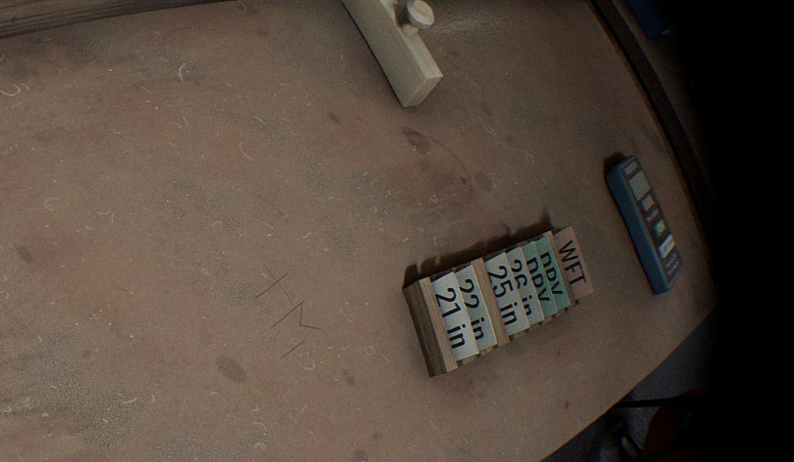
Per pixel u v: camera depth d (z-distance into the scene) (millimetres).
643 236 382
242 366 380
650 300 385
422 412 366
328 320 389
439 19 480
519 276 360
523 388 367
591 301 387
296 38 464
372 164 426
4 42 461
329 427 366
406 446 359
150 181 421
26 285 399
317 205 415
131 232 409
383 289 395
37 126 436
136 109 440
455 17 482
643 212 383
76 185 421
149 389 377
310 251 404
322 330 387
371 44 454
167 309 393
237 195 417
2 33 455
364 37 461
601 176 428
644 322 378
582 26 498
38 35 463
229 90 445
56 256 405
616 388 360
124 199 417
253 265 401
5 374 381
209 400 374
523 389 367
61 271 401
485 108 447
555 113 450
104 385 378
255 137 432
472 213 413
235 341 386
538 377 369
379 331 385
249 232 409
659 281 370
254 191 418
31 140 432
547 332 380
